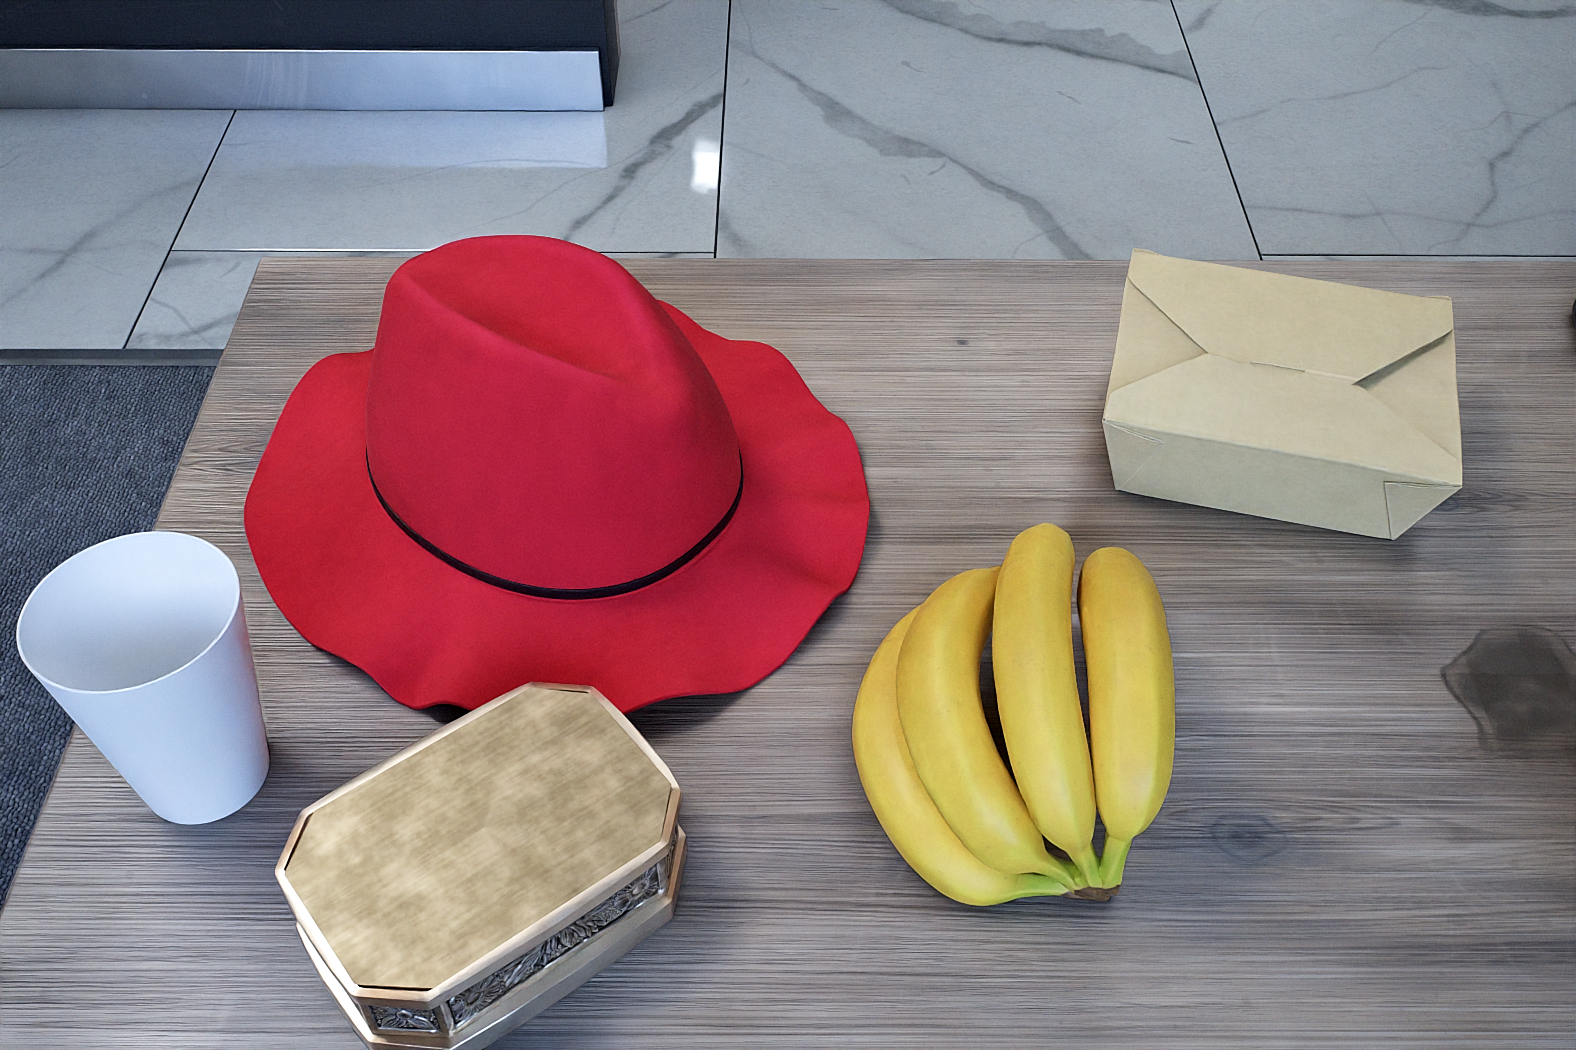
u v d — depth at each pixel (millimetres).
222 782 656
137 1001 616
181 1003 616
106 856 662
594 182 1783
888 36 2018
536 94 1872
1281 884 655
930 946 635
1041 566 667
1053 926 641
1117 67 1966
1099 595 661
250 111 1885
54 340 1581
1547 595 769
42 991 619
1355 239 1712
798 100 1908
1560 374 886
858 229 1721
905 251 1693
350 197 1760
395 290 744
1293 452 752
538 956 598
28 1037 606
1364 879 657
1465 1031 610
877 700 680
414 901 589
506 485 706
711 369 865
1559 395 874
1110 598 654
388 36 1829
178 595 660
